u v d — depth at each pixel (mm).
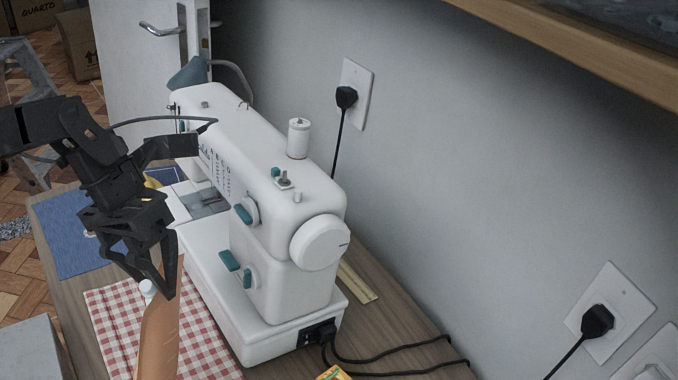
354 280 813
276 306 614
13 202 2158
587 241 476
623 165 396
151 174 990
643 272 420
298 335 689
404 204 785
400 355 732
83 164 409
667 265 393
